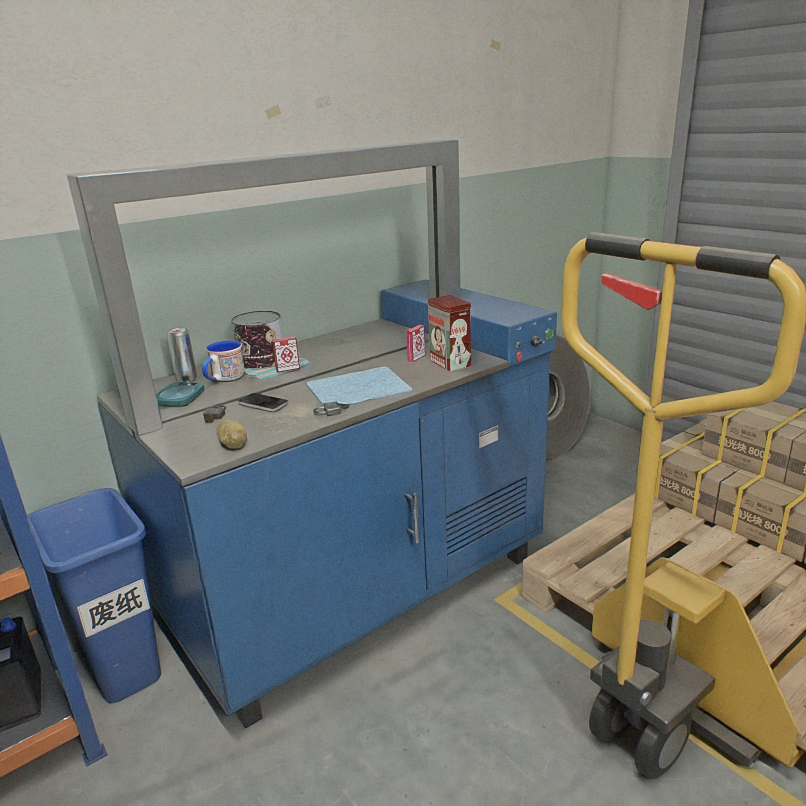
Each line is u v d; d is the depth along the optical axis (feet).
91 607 5.517
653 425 3.939
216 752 5.504
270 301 6.807
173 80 5.653
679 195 8.450
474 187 8.031
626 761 5.250
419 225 7.690
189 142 5.875
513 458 6.718
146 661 6.053
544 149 8.563
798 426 6.949
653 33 8.425
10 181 5.159
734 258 3.280
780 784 5.029
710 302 8.630
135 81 5.481
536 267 9.130
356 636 5.989
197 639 5.495
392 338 6.925
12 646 5.265
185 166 4.727
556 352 9.615
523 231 8.768
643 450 4.036
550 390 10.139
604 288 10.074
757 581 6.361
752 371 8.427
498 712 5.718
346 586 5.723
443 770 5.252
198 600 5.067
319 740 5.555
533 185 8.632
